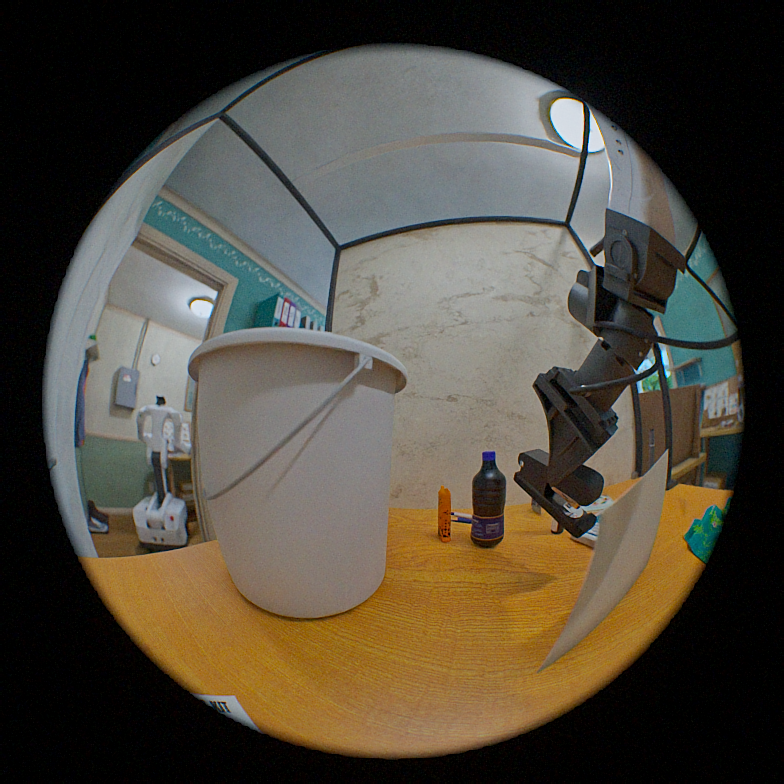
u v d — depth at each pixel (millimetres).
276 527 140
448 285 620
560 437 189
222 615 97
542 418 489
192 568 149
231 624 91
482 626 123
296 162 588
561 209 756
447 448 554
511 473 494
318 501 158
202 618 76
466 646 100
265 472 143
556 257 517
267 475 144
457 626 131
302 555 144
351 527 174
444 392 578
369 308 689
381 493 216
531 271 543
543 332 514
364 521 187
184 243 631
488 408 538
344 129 441
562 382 179
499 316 560
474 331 577
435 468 555
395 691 56
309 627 127
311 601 139
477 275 596
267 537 137
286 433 152
